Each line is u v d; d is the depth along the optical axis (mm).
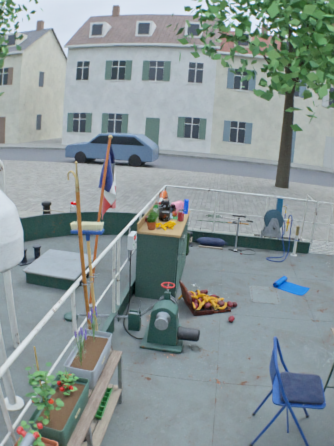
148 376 3041
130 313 3699
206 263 5723
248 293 4782
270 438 2351
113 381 2928
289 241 6025
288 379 2342
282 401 2153
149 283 4423
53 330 3581
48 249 5778
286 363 3298
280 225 6121
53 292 4388
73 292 2458
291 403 2141
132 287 4466
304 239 7310
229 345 3591
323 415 2561
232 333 3816
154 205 4727
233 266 5671
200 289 4822
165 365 3216
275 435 2380
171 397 2794
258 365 3270
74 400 1845
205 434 2401
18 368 2900
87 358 2244
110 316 3580
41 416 1582
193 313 4146
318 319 4146
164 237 4242
